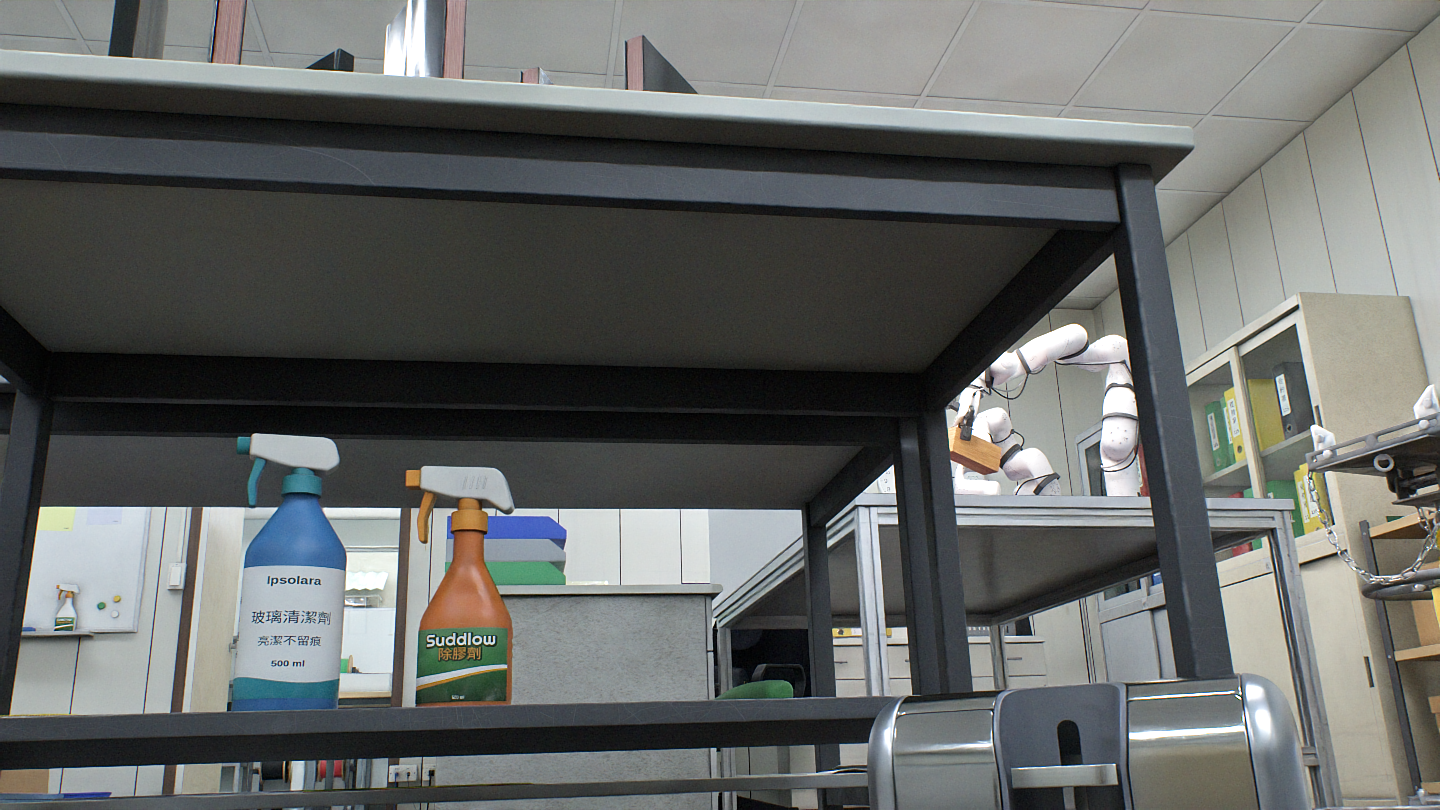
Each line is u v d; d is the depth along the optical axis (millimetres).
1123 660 5395
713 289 1365
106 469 1941
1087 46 4276
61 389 1461
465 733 940
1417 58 4273
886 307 1434
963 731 488
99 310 1359
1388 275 4398
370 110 988
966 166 1094
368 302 1365
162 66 947
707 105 1021
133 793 5124
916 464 1753
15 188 1089
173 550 5459
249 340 1463
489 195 1011
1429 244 4201
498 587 3281
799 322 1471
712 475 2116
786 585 3428
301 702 985
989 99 4586
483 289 1342
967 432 3413
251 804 1472
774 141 1058
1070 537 3117
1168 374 1051
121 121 969
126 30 1046
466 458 1955
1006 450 4082
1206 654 975
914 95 4538
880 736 503
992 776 474
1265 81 4534
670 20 4046
